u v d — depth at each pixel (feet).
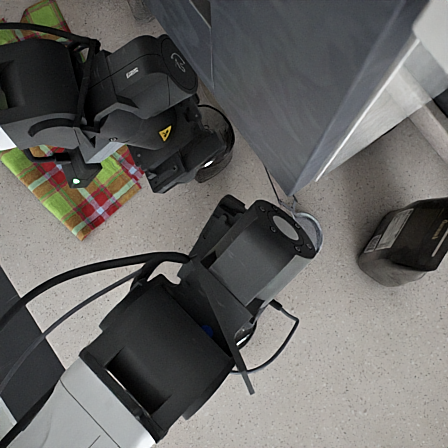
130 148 1.939
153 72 1.370
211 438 2.183
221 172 2.377
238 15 0.667
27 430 0.937
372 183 2.362
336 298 2.276
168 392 0.964
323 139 0.678
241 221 1.158
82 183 1.876
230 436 2.184
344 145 0.820
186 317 1.053
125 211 2.351
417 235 1.832
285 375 2.223
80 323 2.268
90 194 2.355
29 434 0.930
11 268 2.312
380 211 2.340
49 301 2.286
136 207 2.353
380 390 2.209
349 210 2.342
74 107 1.362
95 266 1.178
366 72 0.491
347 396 2.206
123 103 1.441
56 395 0.948
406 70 0.587
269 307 2.272
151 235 2.331
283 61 0.629
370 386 2.212
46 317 2.274
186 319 1.046
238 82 0.846
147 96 1.464
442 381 2.213
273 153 0.922
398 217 2.040
